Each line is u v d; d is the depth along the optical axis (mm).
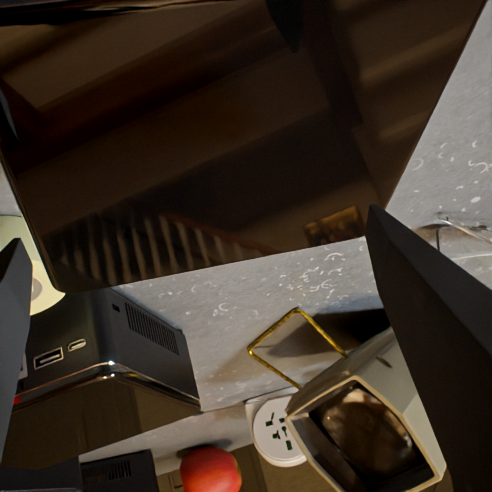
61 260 189
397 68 152
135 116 143
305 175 182
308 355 511
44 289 269
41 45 120
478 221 369
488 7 218
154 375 326
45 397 290
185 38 127
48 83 128
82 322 297
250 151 166
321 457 454
